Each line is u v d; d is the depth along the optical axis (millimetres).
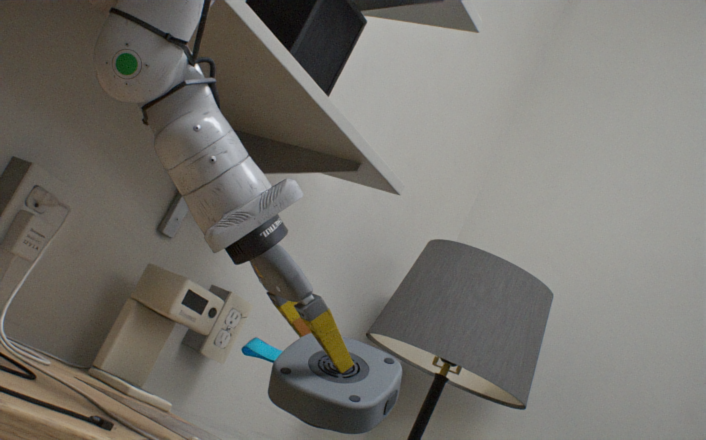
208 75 1279
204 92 823
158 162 1412
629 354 1949
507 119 2312
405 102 1920
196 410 1631
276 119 1325
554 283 2093
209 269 1566
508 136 2316
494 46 2164
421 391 2125
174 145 784
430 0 1405
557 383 1991
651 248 2027
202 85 825
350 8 1347
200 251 1537
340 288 1900
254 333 1708
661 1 2286
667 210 2047
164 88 773
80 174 1300
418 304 1766
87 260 1349
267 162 1412
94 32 1259
